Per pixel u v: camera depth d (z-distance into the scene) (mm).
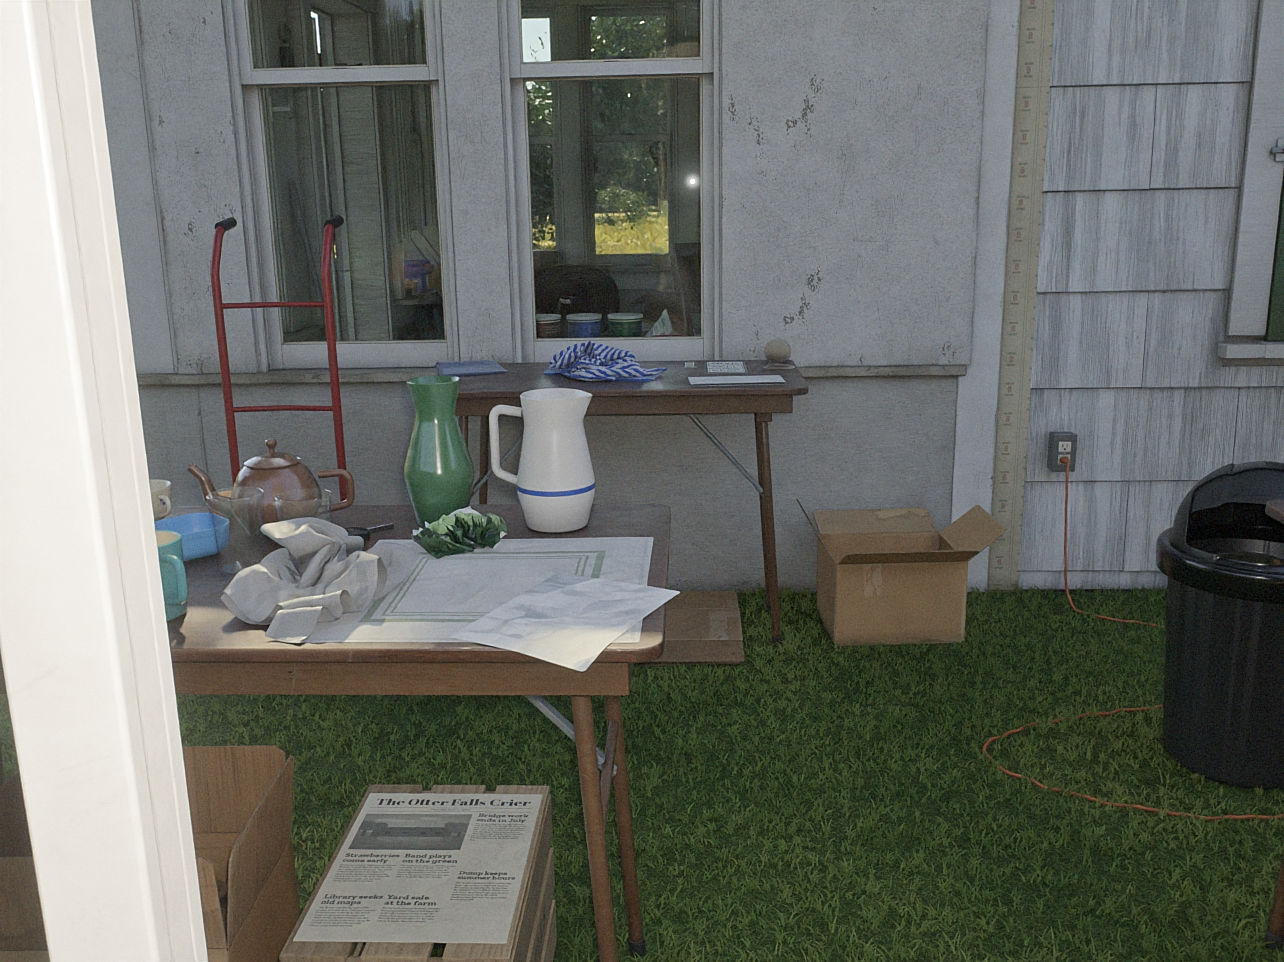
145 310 3509
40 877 303
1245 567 2284
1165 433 3476
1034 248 3360
